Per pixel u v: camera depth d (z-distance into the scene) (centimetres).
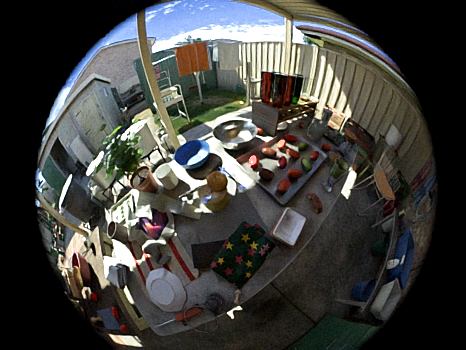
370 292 41.0
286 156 62.7
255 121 76.3
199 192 43.6
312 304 69.6
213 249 39.2
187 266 36.8
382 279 29.5
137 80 427.1
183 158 62.8
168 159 176.0
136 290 28.6
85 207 92.0
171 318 24.4
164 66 209.9
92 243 35.7
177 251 39.6
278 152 64.4
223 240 40.9
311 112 86.8
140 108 410.1
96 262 30.0
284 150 65.2
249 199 50.1
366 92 79.0
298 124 78.0
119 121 288.9
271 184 53.7
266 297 81.6
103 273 28.0
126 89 415.5
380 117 81.6
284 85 197.2
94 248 34.3
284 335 53.4
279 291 83.6
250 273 34.9
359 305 30.5
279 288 85.2
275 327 61.4
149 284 30.1
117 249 37.4
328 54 82.6
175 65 229.6
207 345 48.8
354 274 74.9
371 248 83.7
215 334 59.0
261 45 157.1
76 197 73.0
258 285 33.2
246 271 34.8
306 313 65.0
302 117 89.8
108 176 32.6
